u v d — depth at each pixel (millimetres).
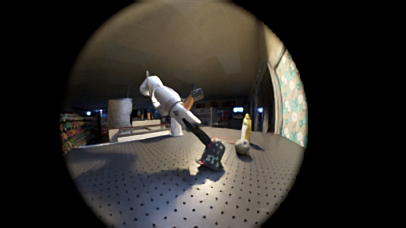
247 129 368
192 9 336
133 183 134
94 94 2409
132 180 143
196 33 834
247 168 171
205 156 229
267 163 148
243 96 4455
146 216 62
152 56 1447
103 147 274
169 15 440
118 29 369
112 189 88
